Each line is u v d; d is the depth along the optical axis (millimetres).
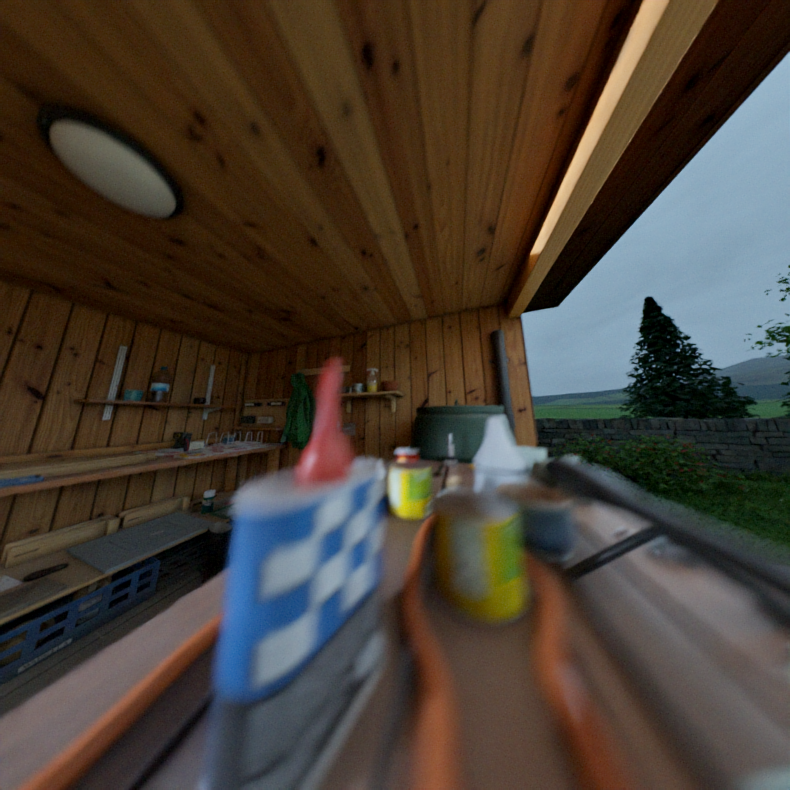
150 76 412
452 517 186
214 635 144
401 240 813
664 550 231
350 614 118
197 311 1257
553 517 232
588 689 122
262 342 1770
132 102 445
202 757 97
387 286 1090
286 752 85
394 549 250
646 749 100
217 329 1501
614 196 678
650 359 11263
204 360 1690
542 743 101
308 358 1775
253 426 1844
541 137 526
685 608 173
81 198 624
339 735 103
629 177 624
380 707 114
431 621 162
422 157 557
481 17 365
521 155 561
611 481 242
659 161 587
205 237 768
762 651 141
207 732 105
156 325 1409
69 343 1100
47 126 459
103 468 873
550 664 125
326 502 112
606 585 197
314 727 94
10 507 932
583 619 164
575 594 187
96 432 1164
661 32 326
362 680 120
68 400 1087
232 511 1354
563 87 447
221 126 485
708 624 160
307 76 420
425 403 1357
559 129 513
